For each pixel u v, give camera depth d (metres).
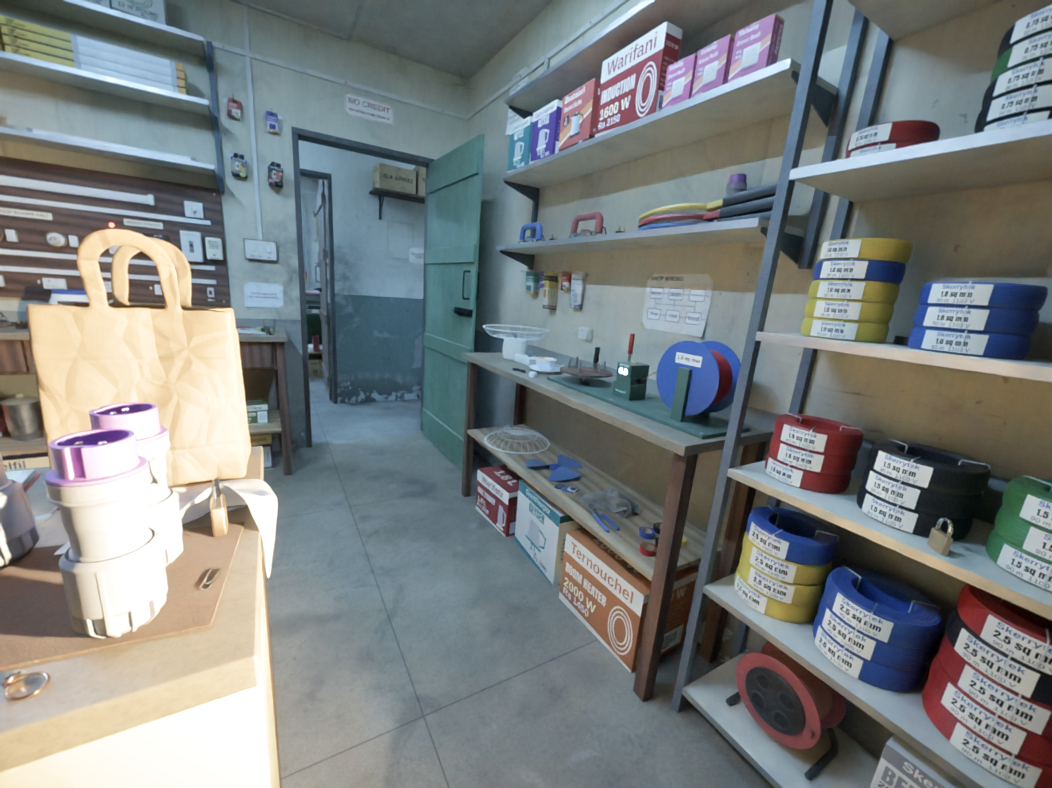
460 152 2.543
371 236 3.946
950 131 0.925
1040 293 0.714
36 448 2.024
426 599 1.675
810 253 1.154
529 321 2.470
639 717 1.269
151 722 0.316
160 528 0.408
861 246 0.879
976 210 0.898
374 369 4.257
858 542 1.116
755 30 1.059
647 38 1.352
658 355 1.659
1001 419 0.884
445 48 2.609
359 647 1.433
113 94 2.156
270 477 2.565
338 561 1.857
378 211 3.923
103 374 0.533
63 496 0.302
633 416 1.326
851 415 1.114
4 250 2.091
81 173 2.163
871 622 0.882
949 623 0.822
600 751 1.165
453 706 1.258
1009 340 0.729
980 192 0.891
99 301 0.522
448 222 2.756
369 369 4.233
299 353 2.877
